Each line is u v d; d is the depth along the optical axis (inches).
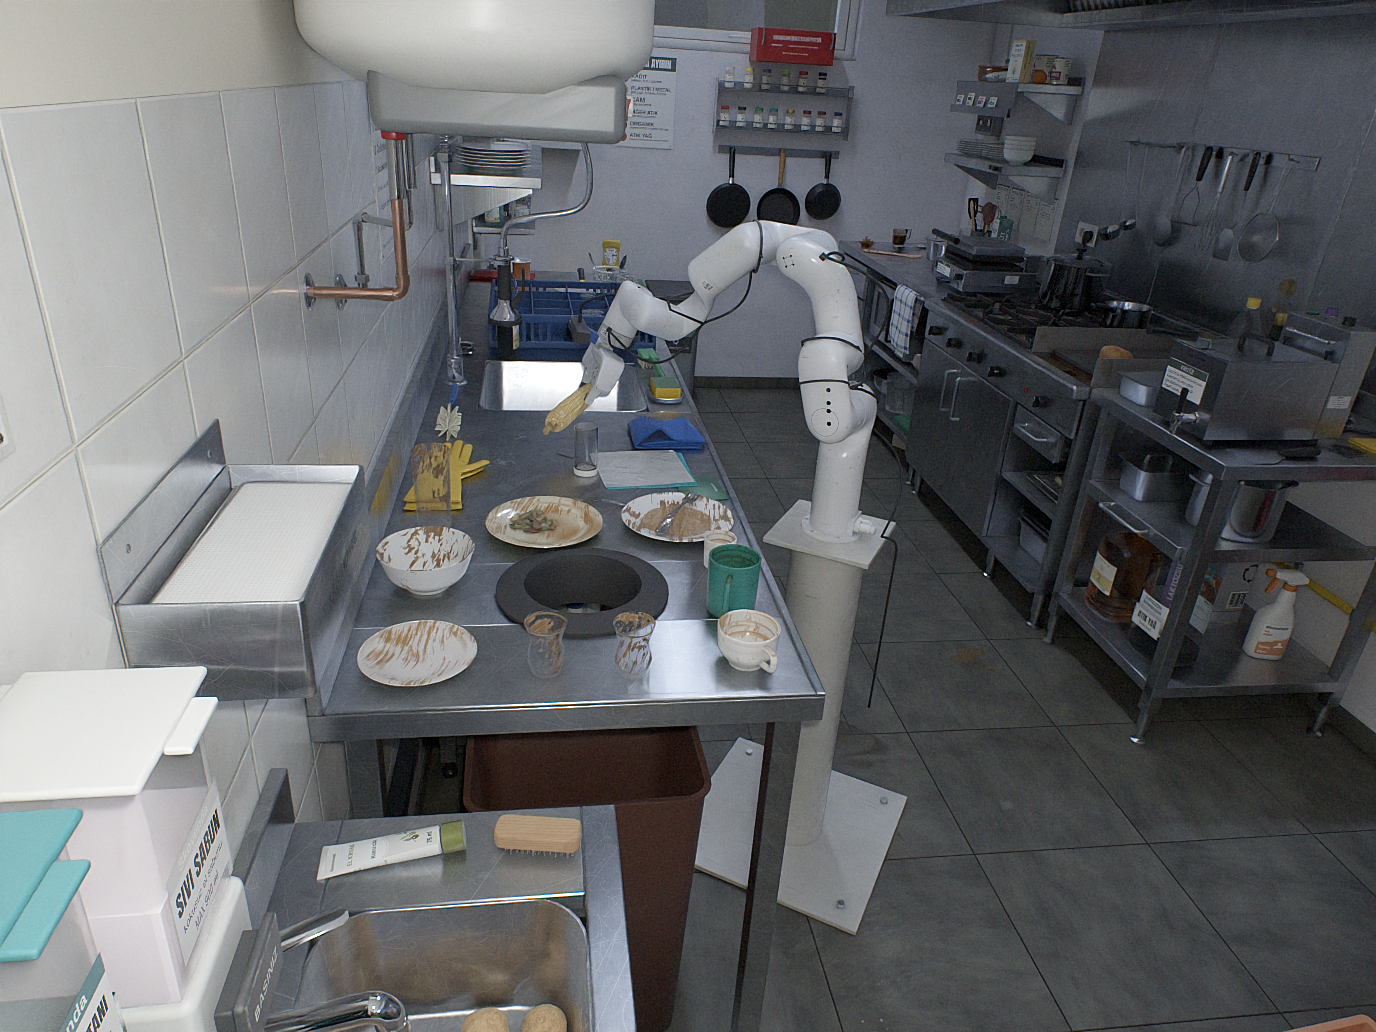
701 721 49.53
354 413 58.02
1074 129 160.72
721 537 62.81
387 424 70.28
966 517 138.58
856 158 195.27
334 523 31.79
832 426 66.91
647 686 49.89
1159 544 97.54
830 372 65.66
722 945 76.23
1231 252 124.26
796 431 189.40
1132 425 101.10
